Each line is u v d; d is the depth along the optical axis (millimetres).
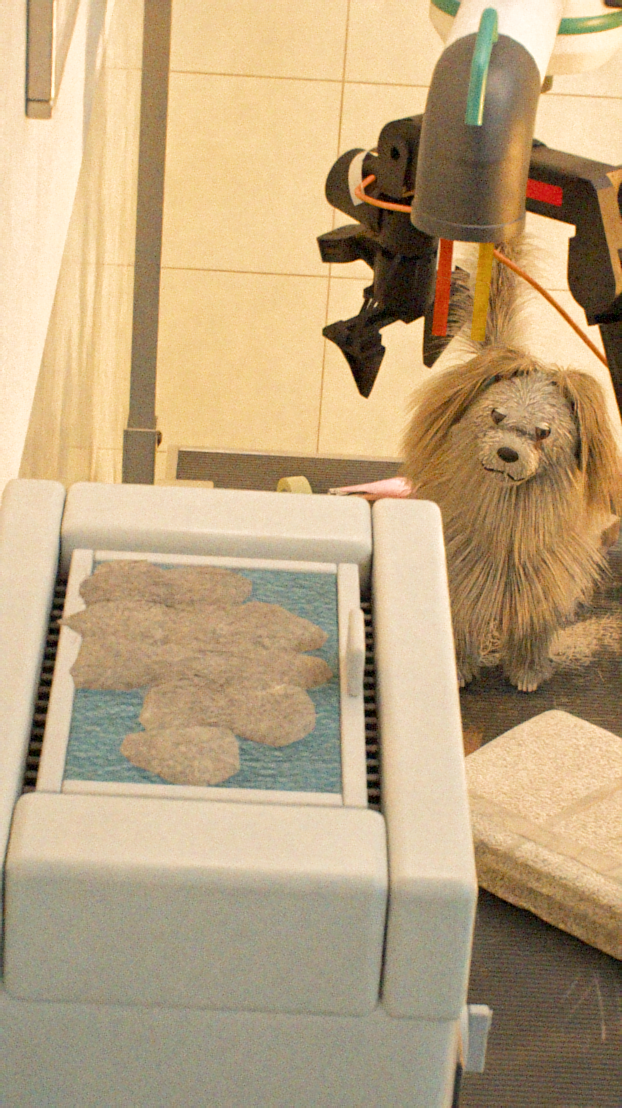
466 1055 1463
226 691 1371
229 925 1235
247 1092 1276
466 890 1230
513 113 2404
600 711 2532
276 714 1353
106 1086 1273
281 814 1268
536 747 2357
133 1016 1257
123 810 1263
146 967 1245
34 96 1739
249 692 1371
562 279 3547
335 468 2940
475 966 2175
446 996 1253
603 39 2918
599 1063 2078
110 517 1516
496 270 2655
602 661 2613
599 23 2903
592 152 3473
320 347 3586
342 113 3448
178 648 1405
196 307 3561
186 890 1227
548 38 2561
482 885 2260
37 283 1936
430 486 2438
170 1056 1266
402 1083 1274
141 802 1269
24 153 1759
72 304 2366
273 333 3577
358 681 1374
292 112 3447
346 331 2687
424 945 1240
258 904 1230
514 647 2562
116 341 3297
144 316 2732
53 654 1433
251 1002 1253
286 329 3575
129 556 1493
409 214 2659
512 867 2224
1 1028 1259
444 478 2454
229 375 3603
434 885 1230
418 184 2436
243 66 3421
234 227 3513
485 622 2665
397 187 2635
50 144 1990
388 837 1268
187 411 3625
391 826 1271
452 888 1230
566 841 2231
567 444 2358
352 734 1347
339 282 3547
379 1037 1262
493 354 2390
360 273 3542
